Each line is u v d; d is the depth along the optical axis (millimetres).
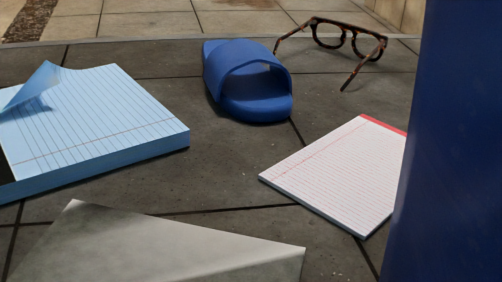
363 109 636
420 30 1367
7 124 520
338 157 524
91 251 385
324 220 445
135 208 446
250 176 497
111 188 469
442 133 237
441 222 247
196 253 390
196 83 676
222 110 613
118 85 611
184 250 392
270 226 435
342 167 508
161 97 635
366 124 590
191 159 518
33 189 450
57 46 779
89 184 473
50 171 452
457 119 223
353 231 428
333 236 427
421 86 256
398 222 300
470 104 211
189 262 381
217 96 599
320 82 700
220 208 453
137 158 505
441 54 229
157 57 750
